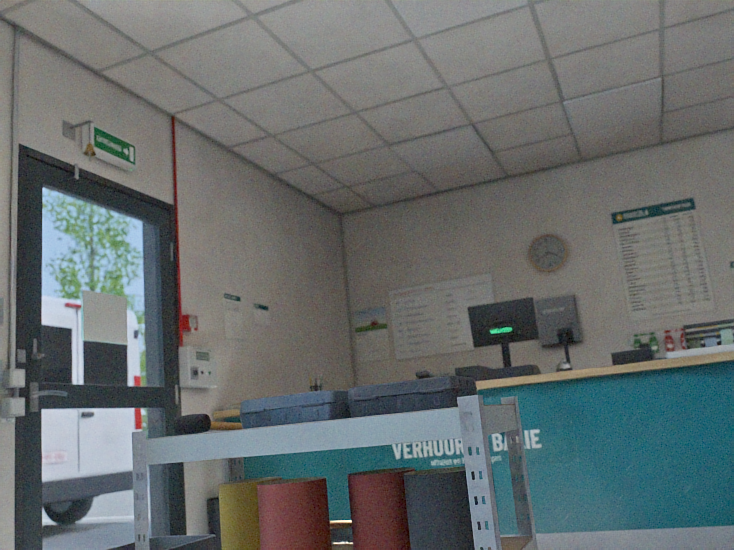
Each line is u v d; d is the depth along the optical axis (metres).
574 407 3.339
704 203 5.133
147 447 1.766
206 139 4.450
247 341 4.503
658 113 4.712
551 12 3.420
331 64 3.715
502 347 3.792
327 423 1.582
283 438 1.620
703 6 3.479
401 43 3.574
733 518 3.006
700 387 3.140
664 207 5.234
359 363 6.008
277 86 3.896
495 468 3.438
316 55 3.614
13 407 2.719
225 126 4.335
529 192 5.664
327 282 5.818
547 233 5.554
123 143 3.592
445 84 4.058
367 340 6.007
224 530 1.871
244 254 4.651
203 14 3.169
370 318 6.029
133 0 3.015
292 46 3.510
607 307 5.285
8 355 2.799
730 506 3.018
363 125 4.508
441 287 5.815
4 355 2.781
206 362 3.931
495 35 3.581
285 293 5.096
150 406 3.540
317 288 5.618
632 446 3.211
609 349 5.232
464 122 4.609
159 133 3.996
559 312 5.331
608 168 5.447
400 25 3.416
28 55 3.162
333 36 3.449
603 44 3.770
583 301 5.362
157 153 3.947
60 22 3.123
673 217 5.198
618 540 3.168
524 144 5.086
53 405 2.969
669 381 3.194
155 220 3.831
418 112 4.383
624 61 3.976
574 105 4.465
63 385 3.038
